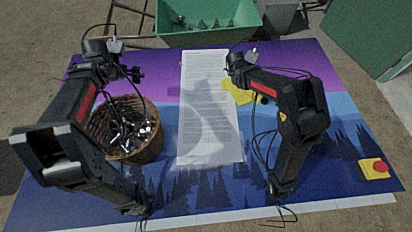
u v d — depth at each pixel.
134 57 0.985
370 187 0.652
